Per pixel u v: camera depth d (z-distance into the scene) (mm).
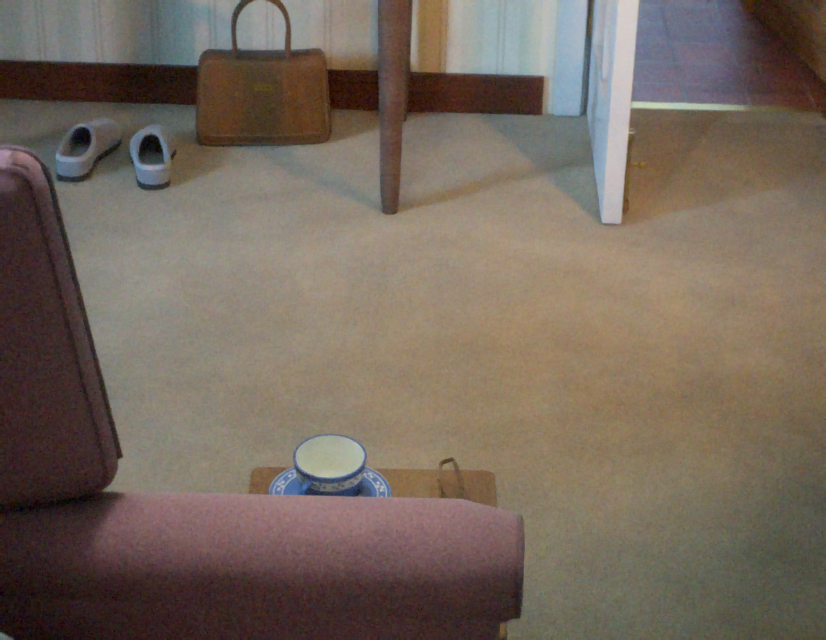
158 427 3087
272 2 4031
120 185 3956
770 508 2908
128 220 3802
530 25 4269
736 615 2662
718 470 3002
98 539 1755
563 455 3034
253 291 3531
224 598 1758
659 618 2652
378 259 3664
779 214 3889
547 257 3686
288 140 4150
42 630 1781
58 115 4301
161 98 4365
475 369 3281
